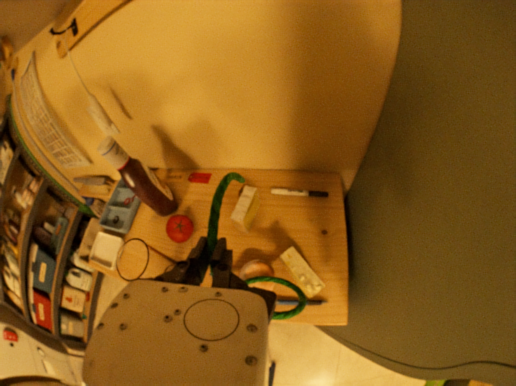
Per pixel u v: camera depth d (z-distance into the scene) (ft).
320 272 1.117
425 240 0.543
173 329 0.239
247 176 1.610
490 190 0.214
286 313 0.651
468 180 0.323
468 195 0.323
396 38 0.567
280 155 1.472
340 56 0.760
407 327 0.506
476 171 0.281
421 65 0.462
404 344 0.473
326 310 0.983
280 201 1.437
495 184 0.187
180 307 0.289
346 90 0.918
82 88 0.975
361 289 1.116
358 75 0.822
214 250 0.522
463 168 0.346
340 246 1.185
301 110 1.096
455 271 0.336
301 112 1.108
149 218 1.516
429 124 0.512
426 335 0.363
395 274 0.729
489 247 0.191
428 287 0.462
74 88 0.955
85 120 1.287
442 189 0.462
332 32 0.662
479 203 0.268
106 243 1.416
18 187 2.011
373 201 1.099
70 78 0.855
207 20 0.680
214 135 1.378
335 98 0.978
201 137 1.409
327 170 1.535
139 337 0.209
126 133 1.431
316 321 0.958
